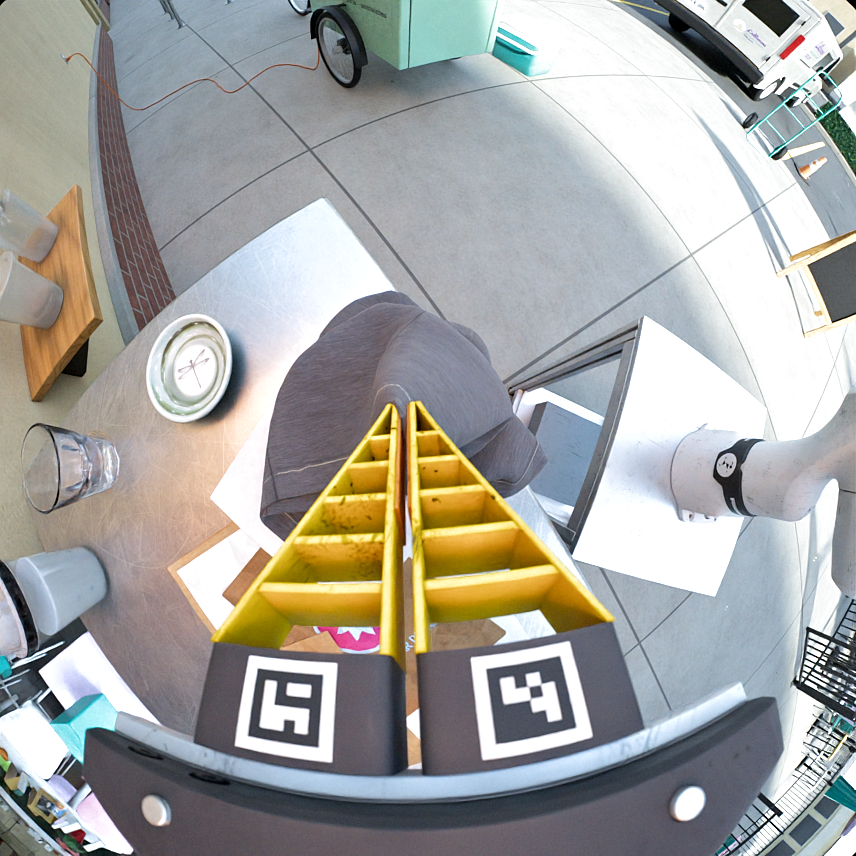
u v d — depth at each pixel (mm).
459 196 1280
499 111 1311
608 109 1366
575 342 1293
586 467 1024
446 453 103
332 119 1255
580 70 1372
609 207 1328
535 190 1304
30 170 347
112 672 435
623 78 1401
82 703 367
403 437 117
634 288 1321
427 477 98
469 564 82
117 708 424
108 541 248
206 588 252
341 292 269
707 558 476
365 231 1251
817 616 1428
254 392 263
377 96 1273
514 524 74
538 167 1310
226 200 1215
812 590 1413
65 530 242
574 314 1296
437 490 85
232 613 57
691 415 478
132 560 250
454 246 1271
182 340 249
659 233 1345
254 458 260
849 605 1374
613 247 1321
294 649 254
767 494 287
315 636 254
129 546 250
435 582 63
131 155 1173
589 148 1337
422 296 1258
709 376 483
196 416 236
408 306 224
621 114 1372
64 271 352
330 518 88
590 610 55
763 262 1415
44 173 419
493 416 196
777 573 1369
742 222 1413
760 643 1359
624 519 465
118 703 426
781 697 1399
